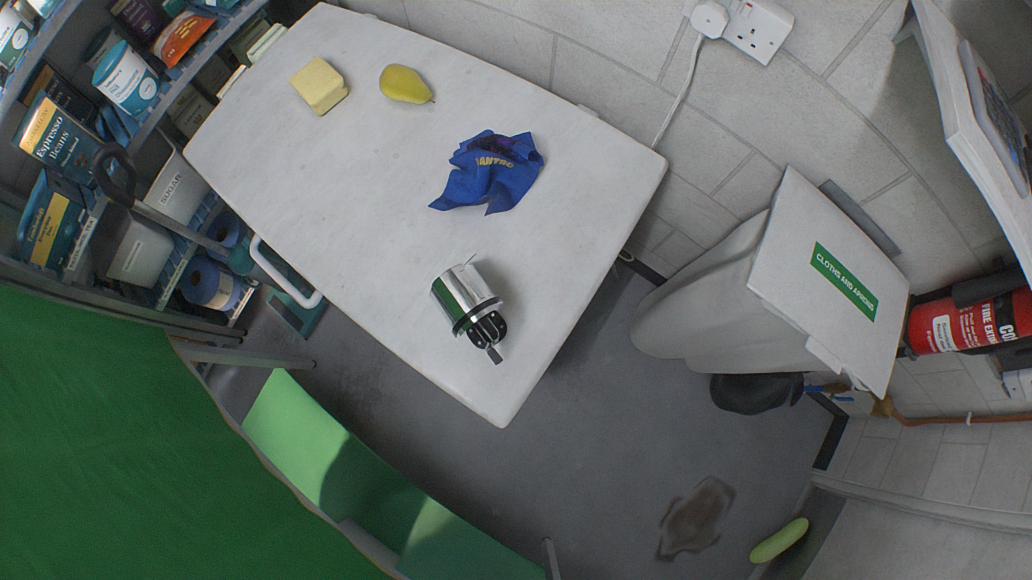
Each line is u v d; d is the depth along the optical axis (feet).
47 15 0.679
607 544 4.081
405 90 2.176
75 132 1.401
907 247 1.609
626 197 2.161
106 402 1.091
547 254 2.084
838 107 1.385
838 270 1.742
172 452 1.290
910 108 1.034
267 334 4.744
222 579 0.901
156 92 1.969
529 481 4.316
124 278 2.512
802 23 1.179
